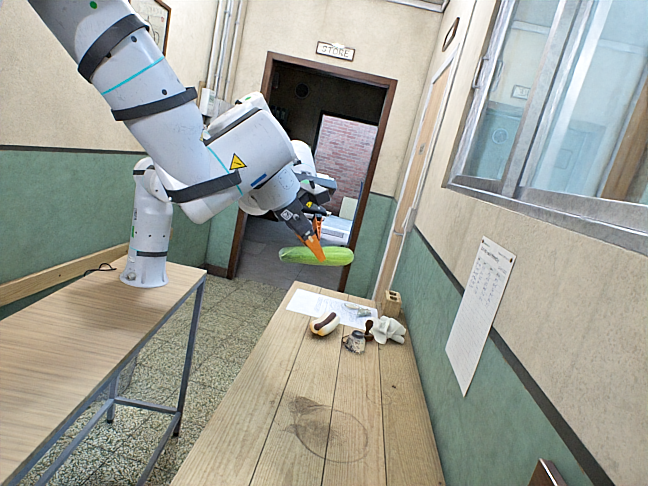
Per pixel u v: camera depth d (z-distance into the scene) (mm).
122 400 1776
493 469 614
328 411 914
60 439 1662
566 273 553
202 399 2108
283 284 4105
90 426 1594
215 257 3868
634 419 378
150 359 2342
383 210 3607
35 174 1632
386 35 3315
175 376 2242
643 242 452
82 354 933
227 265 3871
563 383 498
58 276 1883
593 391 442
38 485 1309
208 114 2955
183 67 2590
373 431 882
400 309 1696
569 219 618
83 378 855
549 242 621
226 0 2965
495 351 711
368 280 3754
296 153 1102
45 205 1725
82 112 1807
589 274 501
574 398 471
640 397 378
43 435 692
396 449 842
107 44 502
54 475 1501
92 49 503
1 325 969
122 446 1700
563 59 901
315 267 4966
